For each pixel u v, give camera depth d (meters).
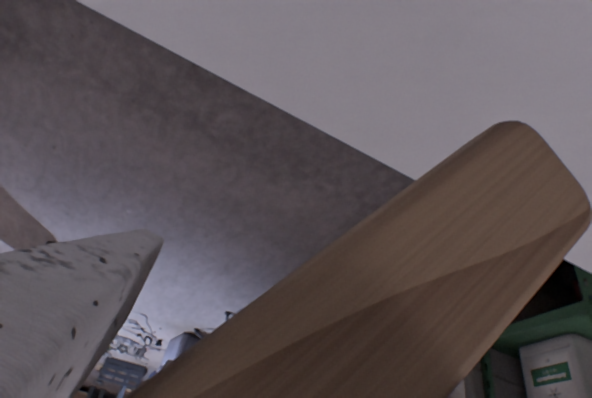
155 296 2.836
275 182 1.702
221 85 1.365
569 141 0.356
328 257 0.062
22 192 2.077
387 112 0.363
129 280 0.051
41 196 2.077
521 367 1.383
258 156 1.599
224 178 1.735
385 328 0.060
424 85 0.337
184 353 0.055
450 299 0.065
